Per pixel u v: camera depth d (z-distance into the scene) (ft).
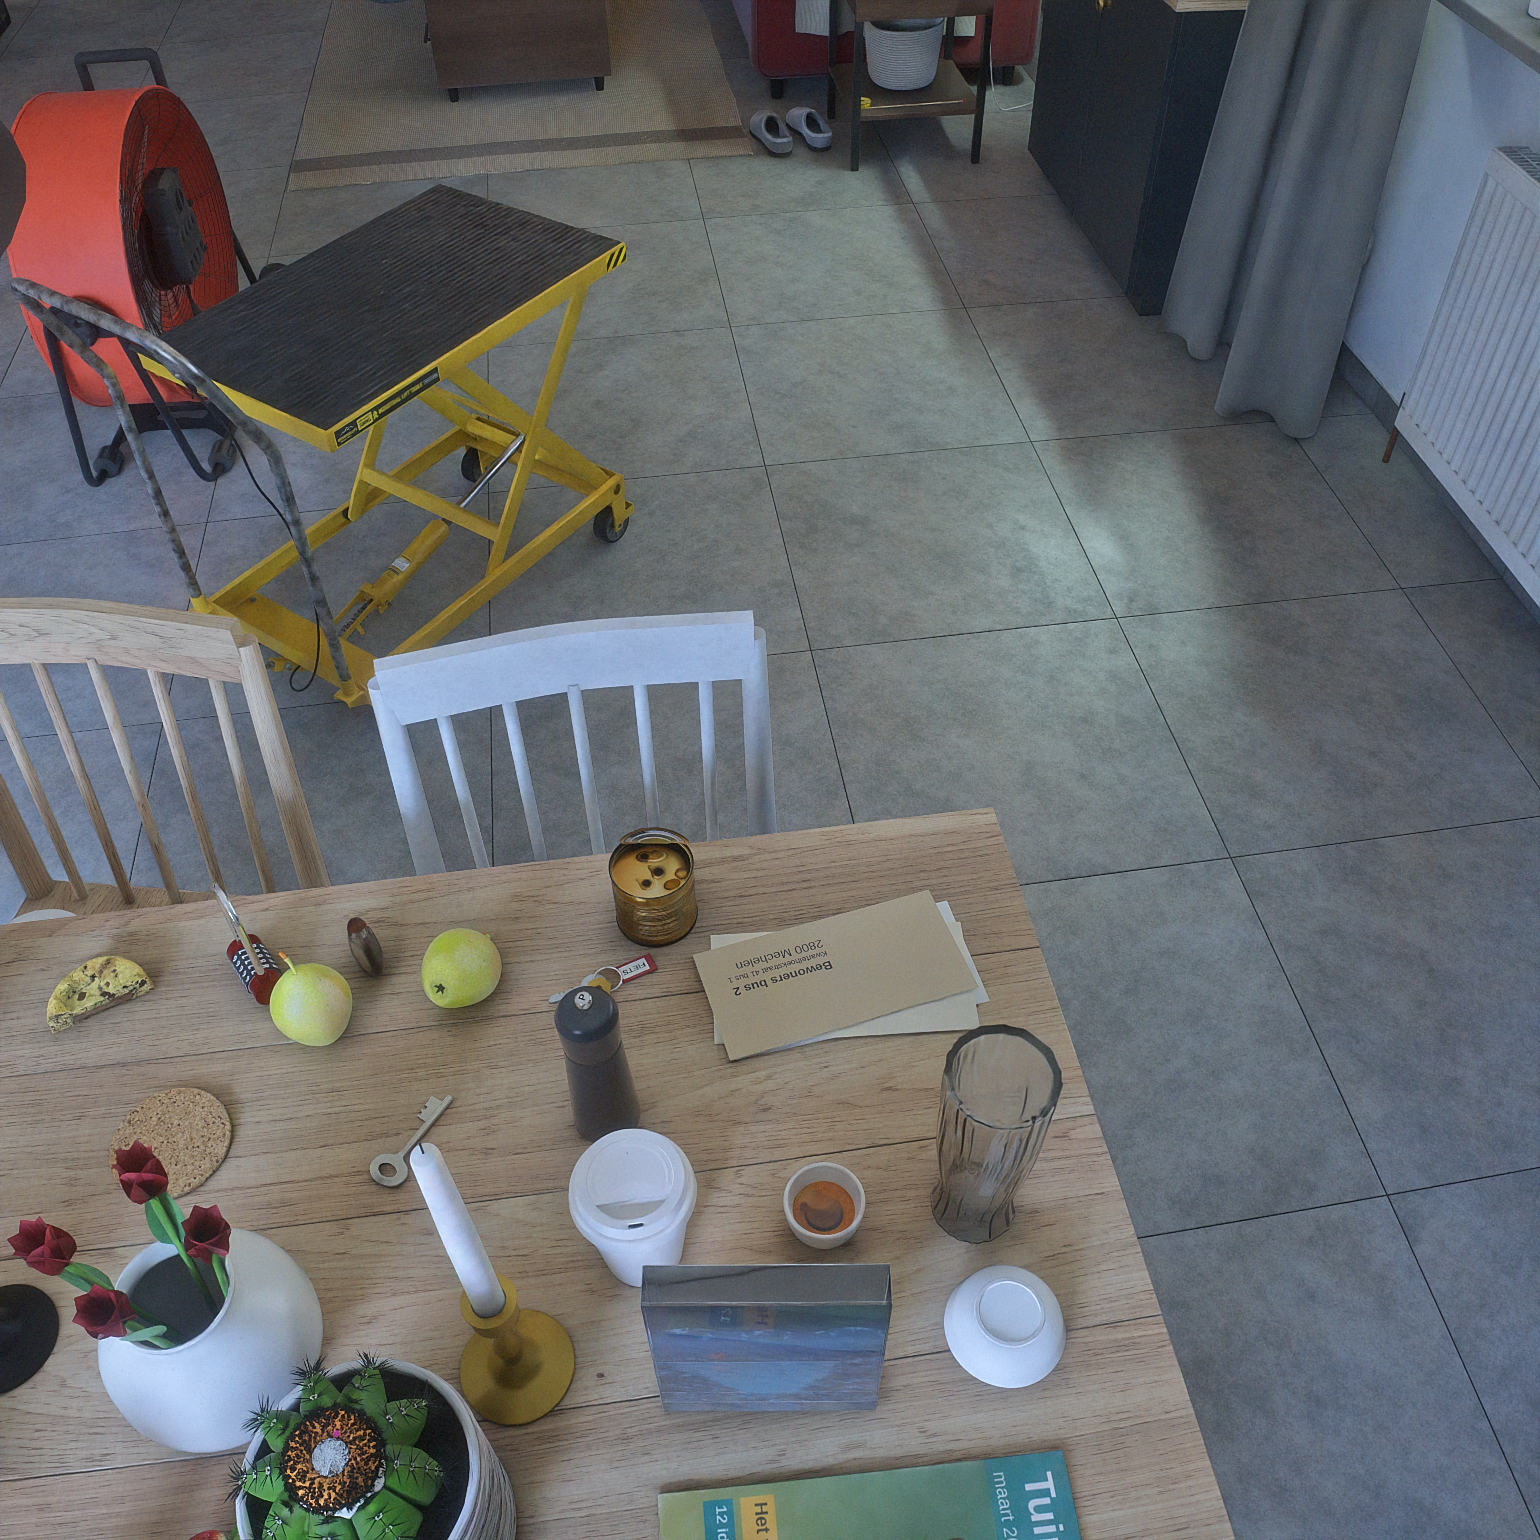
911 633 8.656
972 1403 3.177
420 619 8.786
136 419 10.196
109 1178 3.570
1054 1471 3.057
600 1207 3.100
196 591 8.043
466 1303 2.924
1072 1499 3.016
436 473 9.867
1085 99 11.355
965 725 8.106
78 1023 3.896
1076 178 11.809
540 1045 3.847
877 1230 3.471
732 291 11.620
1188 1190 6.116
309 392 6.824
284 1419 2.528
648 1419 3.159
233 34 16.146
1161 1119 6.359
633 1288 3.373
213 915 4.158
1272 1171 6.171
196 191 10.120
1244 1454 5.343
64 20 16.707
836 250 12.111
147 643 4.554
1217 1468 5.309
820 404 10.426
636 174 13.218
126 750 4.904
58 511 9.628
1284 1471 5.295
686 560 9.165
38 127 8.426
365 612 8.356
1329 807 7.651
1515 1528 5.121
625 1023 3.894
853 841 4.341
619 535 9.297
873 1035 3.862
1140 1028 6.694
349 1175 3.579
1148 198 10.470
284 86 14.950
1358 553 9.182
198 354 7.096
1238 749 7.959
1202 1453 3.091
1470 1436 5.362
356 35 15.950
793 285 11.683
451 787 7.804
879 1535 2.971
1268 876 7.324
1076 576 9.026
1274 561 9.126
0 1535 2.969
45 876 5.384
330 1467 2.440
